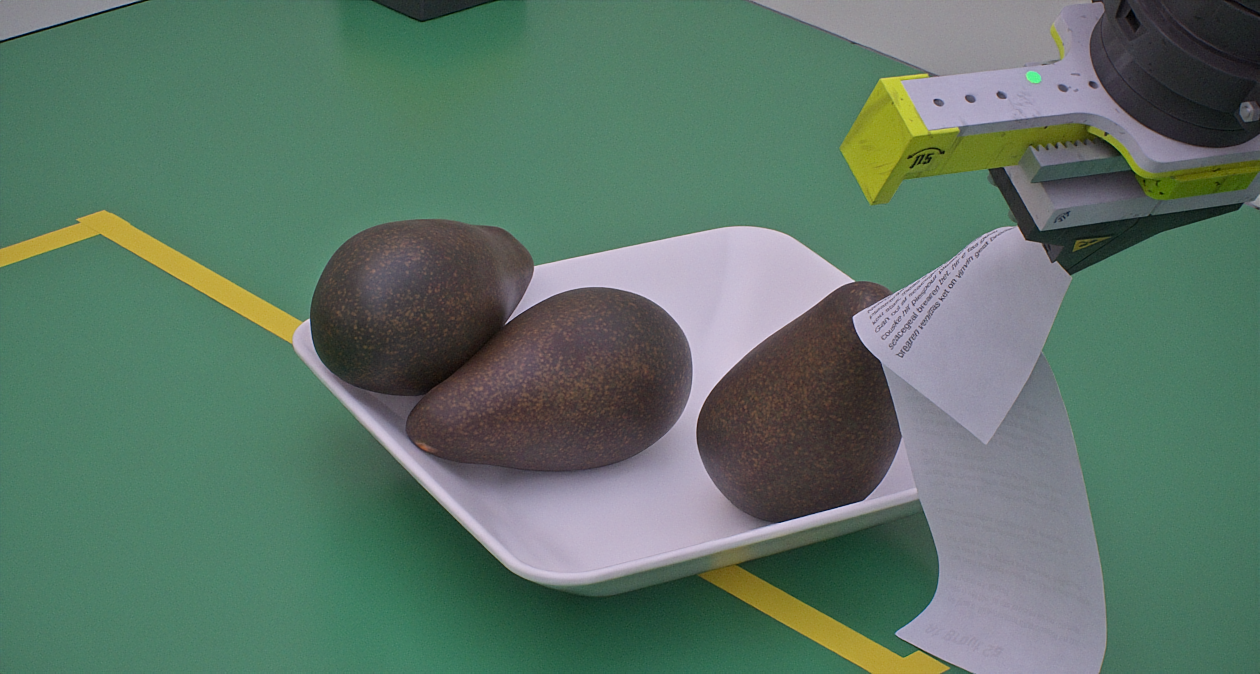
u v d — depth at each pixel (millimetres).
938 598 1080
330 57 1510
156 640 1059
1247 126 838
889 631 1074
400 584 1094
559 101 1468
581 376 1115
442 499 1054
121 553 1107
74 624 1066
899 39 1515
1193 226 1364
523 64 1506
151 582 1091
